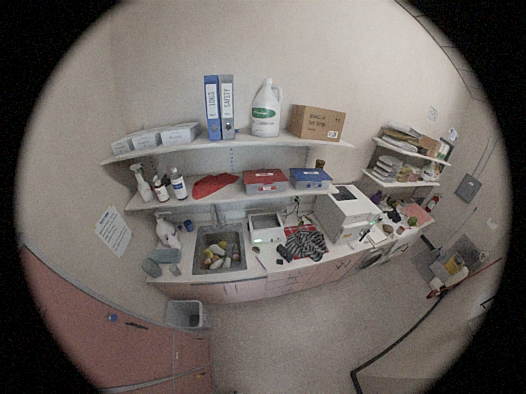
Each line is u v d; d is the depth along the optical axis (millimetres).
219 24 466
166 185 909
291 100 840
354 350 1026
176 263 975
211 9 391
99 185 527
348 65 698
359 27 497
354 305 1454
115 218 644
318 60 676
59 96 190
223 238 1303
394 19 387
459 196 1379
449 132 1126
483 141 784
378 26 464
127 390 146
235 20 465
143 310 705
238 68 664
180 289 1004
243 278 961
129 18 269
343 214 1021
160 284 908
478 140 872
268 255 1094
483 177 906
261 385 822
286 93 806
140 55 457
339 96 849
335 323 1308
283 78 741
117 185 677
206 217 1317
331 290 1644
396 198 1796
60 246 267
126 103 607
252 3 401
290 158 1122
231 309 1450
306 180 876
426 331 711
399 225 1358
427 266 1722
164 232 994
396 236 1227
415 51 539
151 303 820
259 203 1347
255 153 1044
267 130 690
